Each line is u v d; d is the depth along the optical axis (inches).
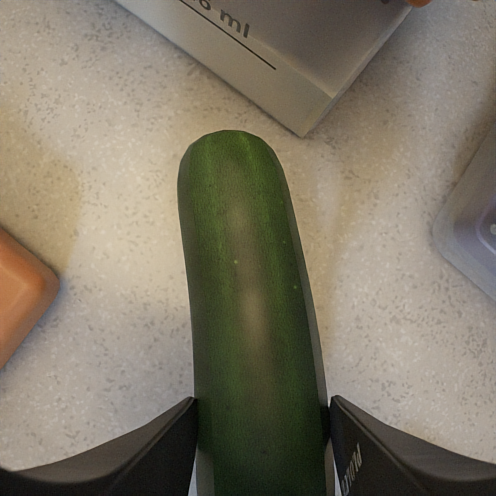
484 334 7.25
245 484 4.54
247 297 5.11
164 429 3.79
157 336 6.52
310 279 6.93
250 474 4.57
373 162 7.28
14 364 6.18
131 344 6.45
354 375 6.86
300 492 4.54
